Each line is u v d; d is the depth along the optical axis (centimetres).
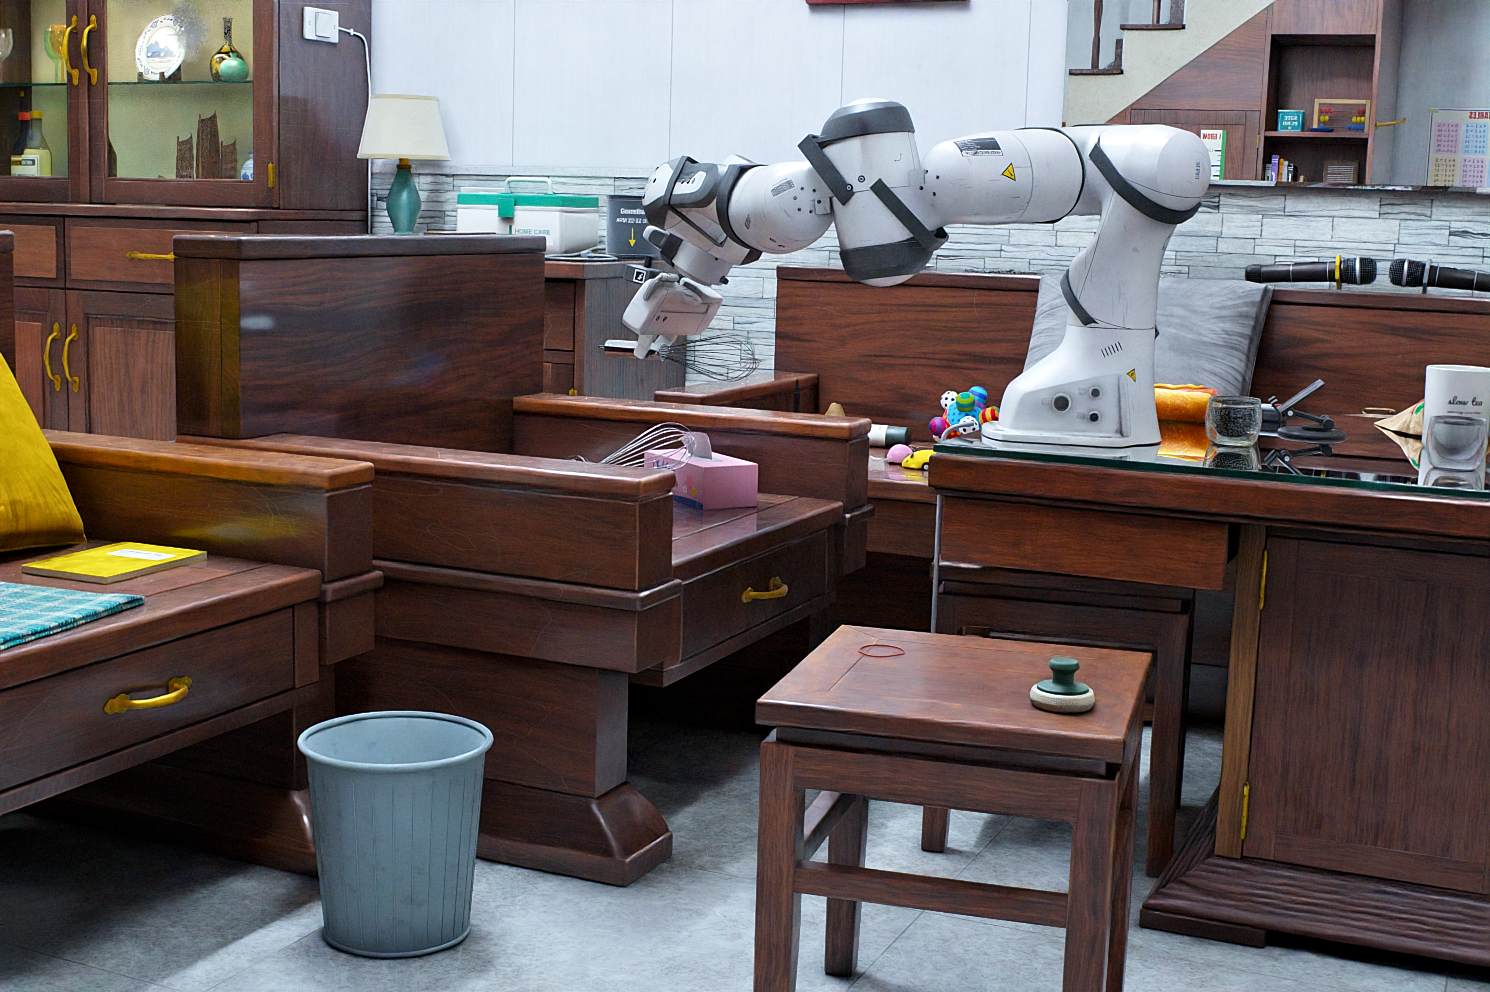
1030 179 209.7
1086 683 176.1
